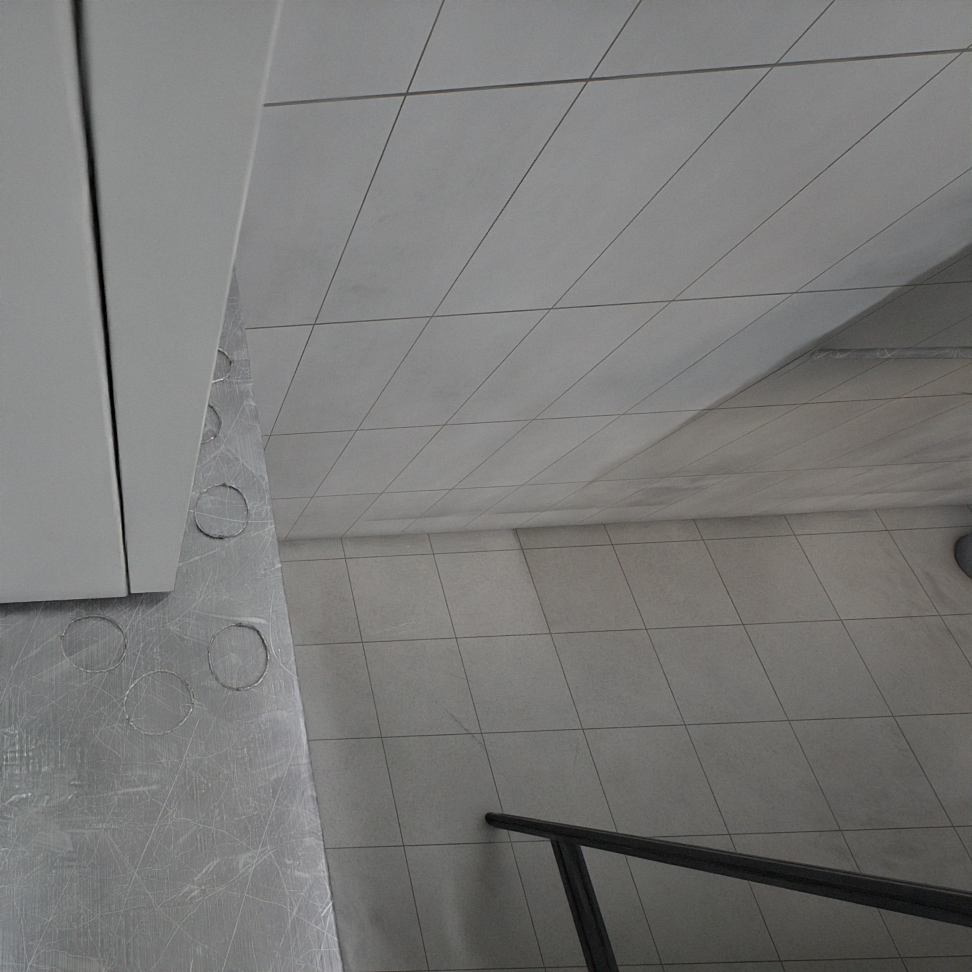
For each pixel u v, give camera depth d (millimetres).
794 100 465
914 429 996
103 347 152
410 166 505
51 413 177
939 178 537
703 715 1204
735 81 449
